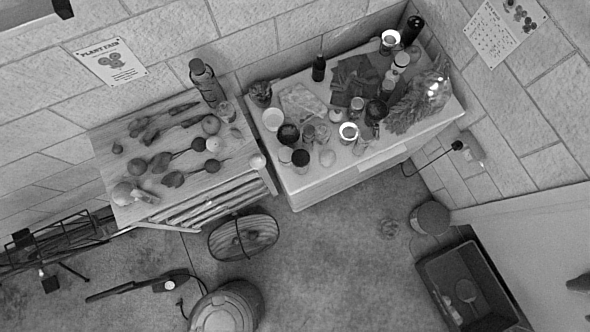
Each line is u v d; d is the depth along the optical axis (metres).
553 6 0.903
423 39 1.514
